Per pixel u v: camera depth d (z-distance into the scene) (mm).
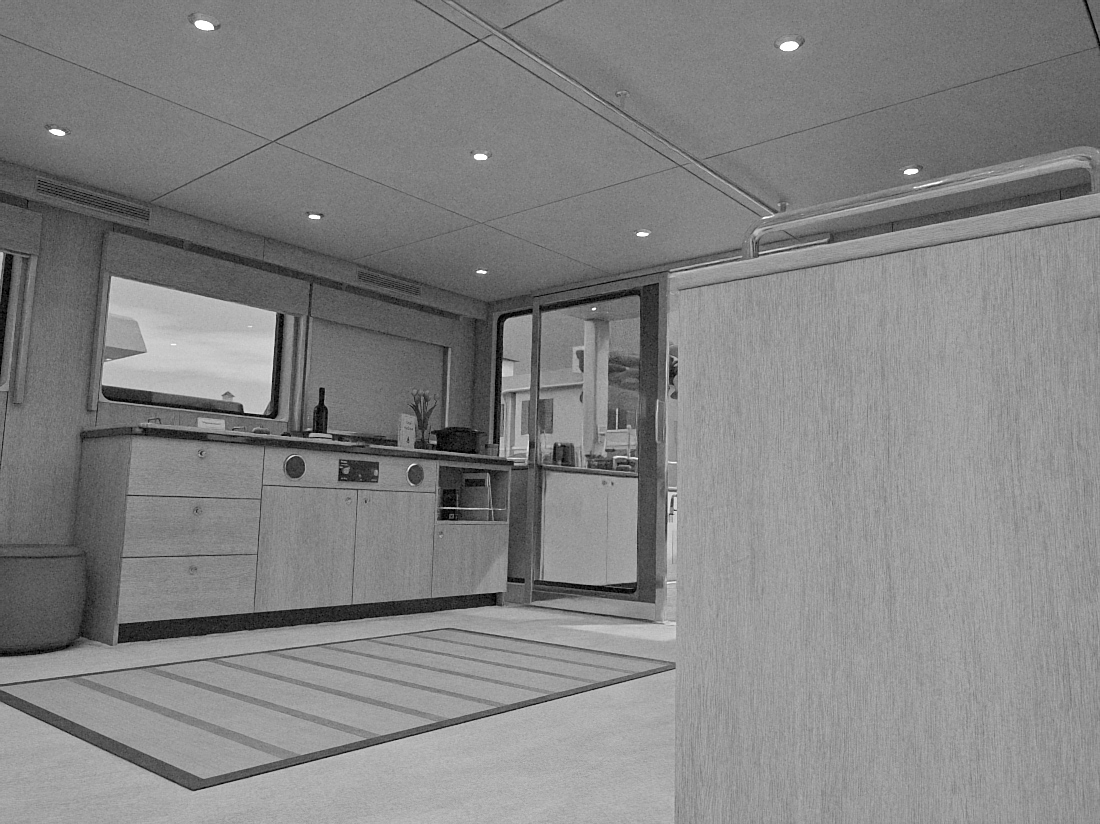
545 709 2389
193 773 1728
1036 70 2480
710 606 1071
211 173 3421
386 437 4831
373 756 1897
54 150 3229
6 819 1465
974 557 877
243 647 3282
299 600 3813
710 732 1052
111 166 3373
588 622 4288
